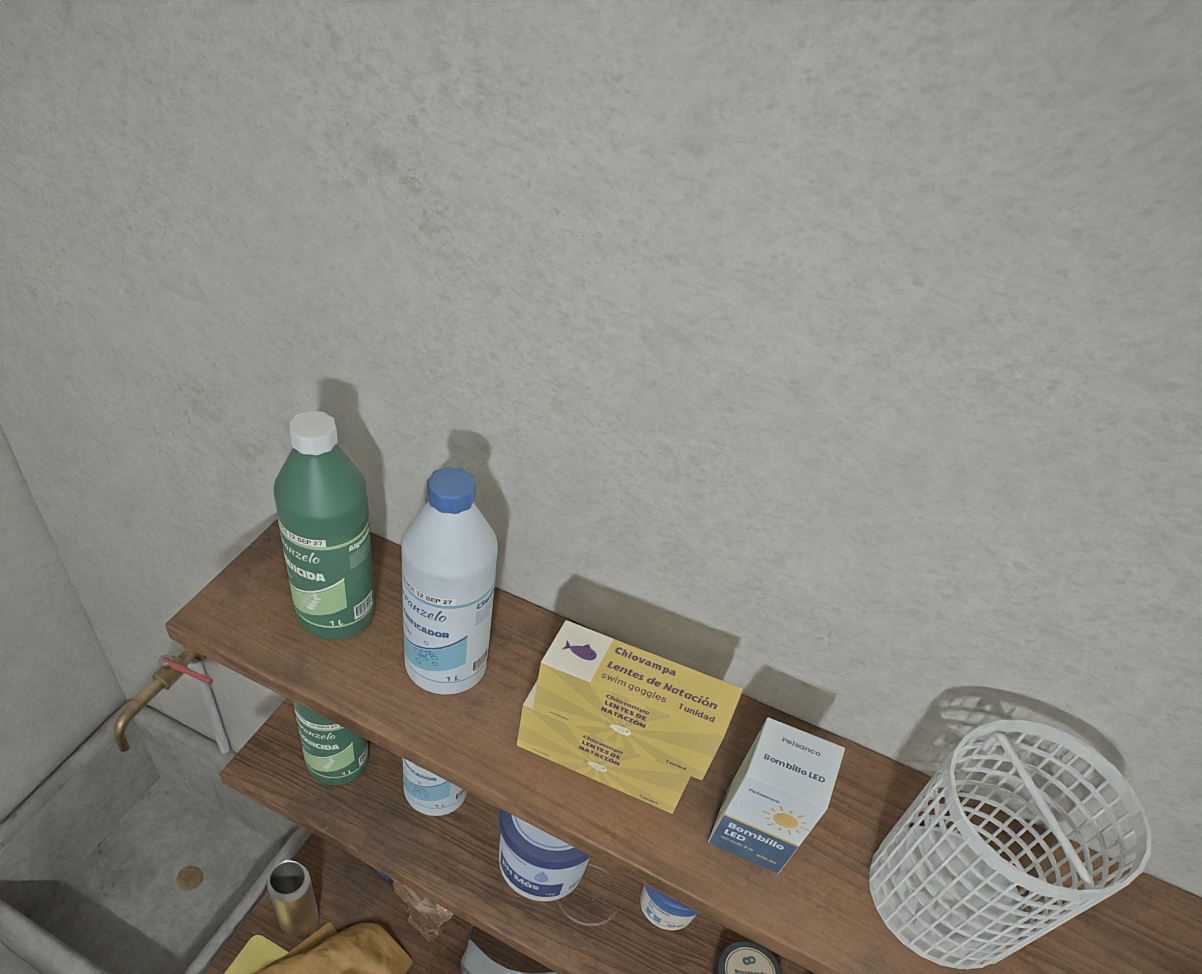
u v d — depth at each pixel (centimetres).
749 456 71.7
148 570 141.2
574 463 81.4
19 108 85.4
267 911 150.3
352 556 84.6
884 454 65.7
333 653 92.5
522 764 84.9
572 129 60.7
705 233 61.2
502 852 107.3
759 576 79.6
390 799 117.3
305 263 81.3
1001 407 58.9
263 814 183.2
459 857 112.5
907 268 56.0
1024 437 59.5
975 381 58.7
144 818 194.7
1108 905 77.7
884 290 57.7
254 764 120.0
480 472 88.3
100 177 86.5
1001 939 75.2
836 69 50.5
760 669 87.6
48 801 169.8
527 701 80.8
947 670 76.3
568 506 85.4
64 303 103.8
